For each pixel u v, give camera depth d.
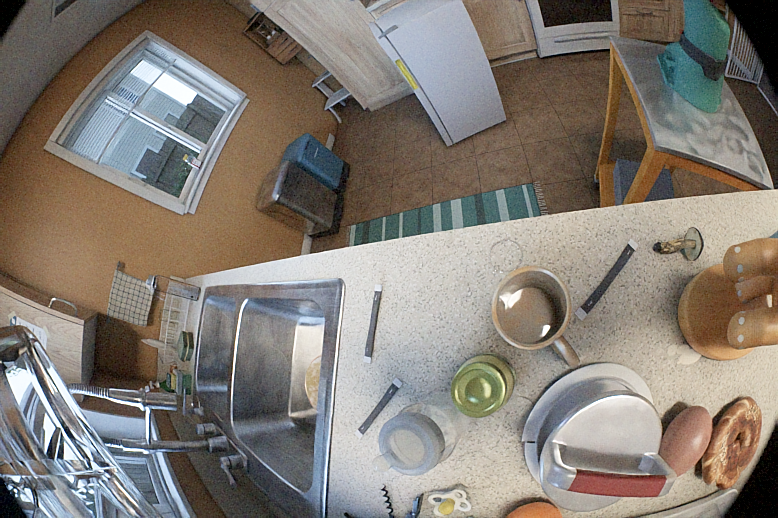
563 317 0.155
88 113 0.571
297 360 0.669
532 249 0.241
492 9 0.950
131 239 0.870
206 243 1.269
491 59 1.396
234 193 1.451
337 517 0.247
